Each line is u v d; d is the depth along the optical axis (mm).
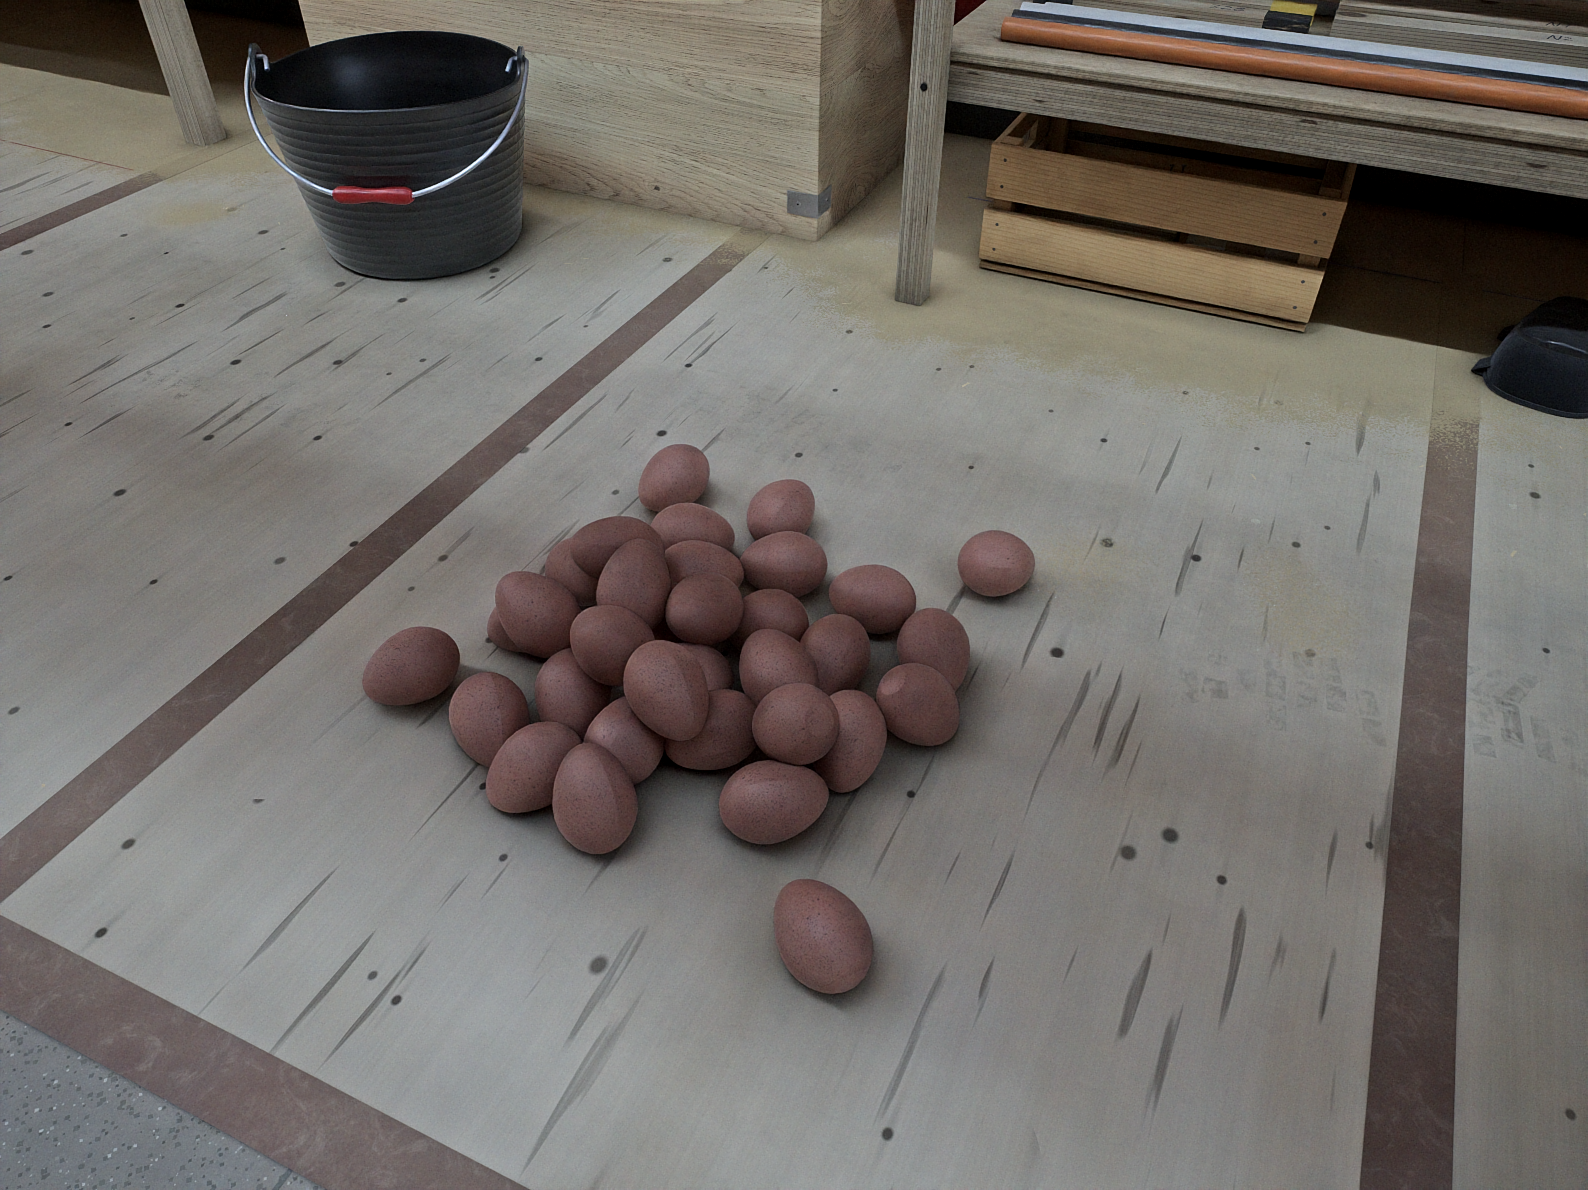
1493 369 1330
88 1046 717
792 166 1564
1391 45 1254
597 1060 714
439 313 1448
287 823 848
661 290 1501
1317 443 1243
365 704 940
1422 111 1152
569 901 800
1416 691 961
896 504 1153
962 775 889
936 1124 686
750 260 1571
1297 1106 696
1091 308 1474
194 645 990
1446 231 1663
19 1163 665
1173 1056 719
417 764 892
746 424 1261
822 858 829
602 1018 735
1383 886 815
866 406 1291
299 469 1189
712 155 1605
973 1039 726
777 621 936
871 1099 697
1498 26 1293
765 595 950
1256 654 993
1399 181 1709
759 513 1061
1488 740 921
